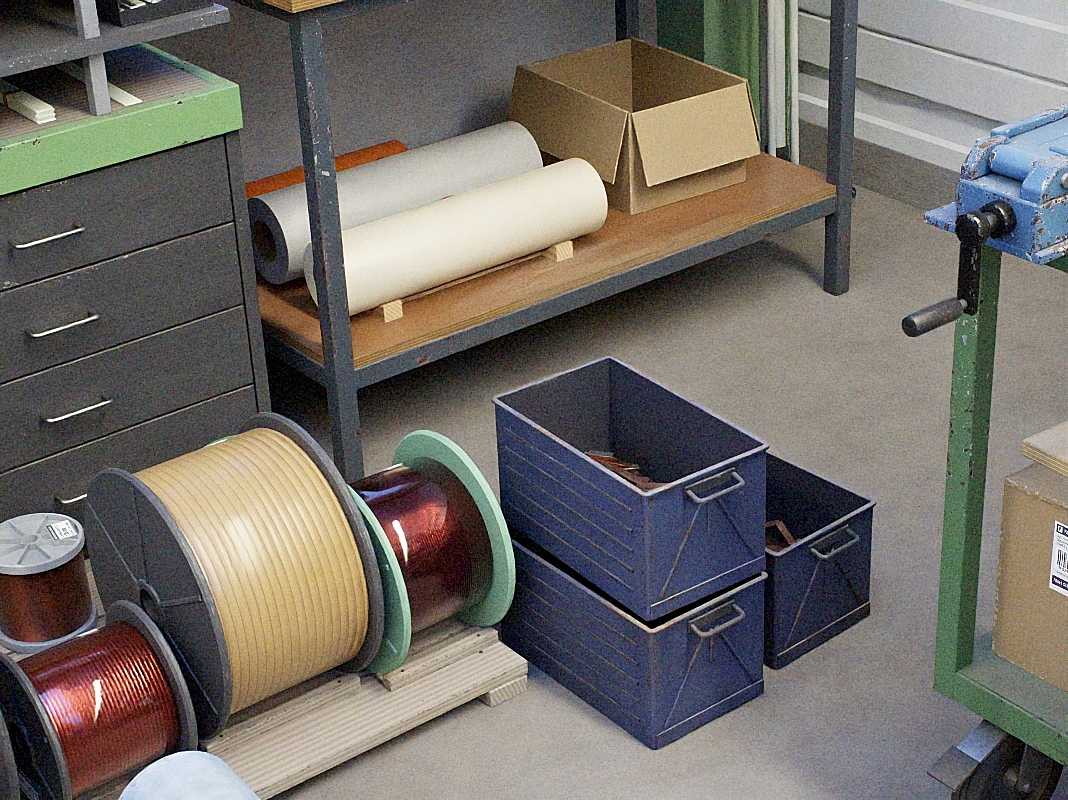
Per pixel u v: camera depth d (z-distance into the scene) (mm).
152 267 3232
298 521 2733
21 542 3050
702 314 4167
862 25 4613
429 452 2997
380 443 3723
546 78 4121
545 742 2890
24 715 2613
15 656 3057
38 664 2643
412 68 4341
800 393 3830
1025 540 2449
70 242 3124
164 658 2666
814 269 4348
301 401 3891
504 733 2913
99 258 3166
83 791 2659
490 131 3947
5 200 3030
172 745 2712
